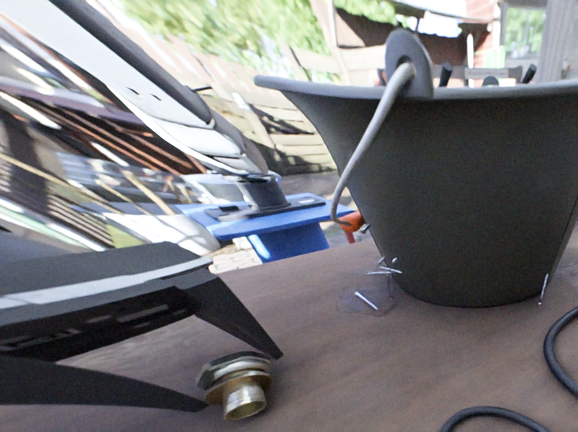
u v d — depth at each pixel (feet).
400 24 19.924
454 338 1.019
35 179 8.821
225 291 0.745
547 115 0.670
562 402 0.796
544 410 0.777
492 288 1.082
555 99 0.639
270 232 2.009
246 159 1.773
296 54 12.104
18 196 7.223
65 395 0.657
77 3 1.383
